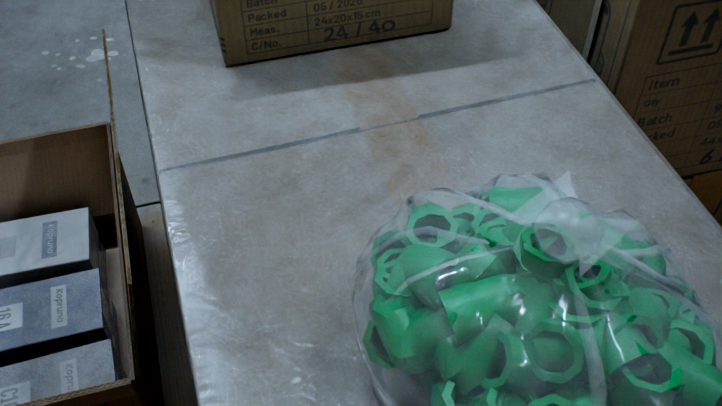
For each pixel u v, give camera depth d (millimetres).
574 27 759
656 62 691
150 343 1030
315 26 645
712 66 714
